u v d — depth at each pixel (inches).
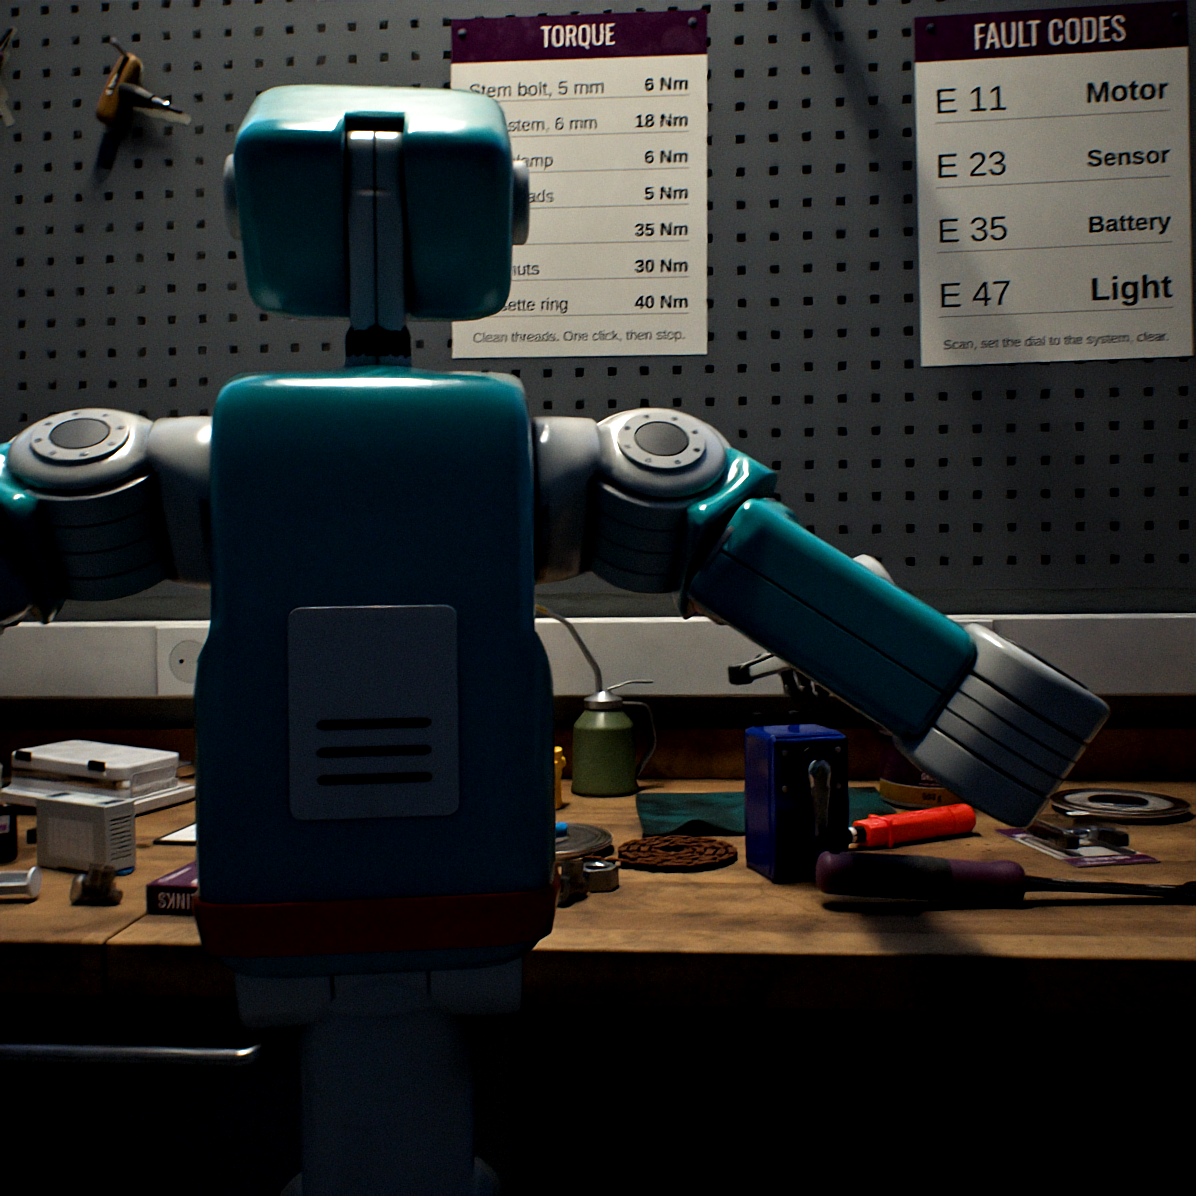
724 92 55.47
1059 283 54.38
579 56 55.97
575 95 56.02
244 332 57.58
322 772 22.57
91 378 58.25
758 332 55.56
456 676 22.90
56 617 59.29
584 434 25.60
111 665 56.91
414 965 23.17
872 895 35.05
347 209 25.39
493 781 23.02
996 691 22.80
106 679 56.94
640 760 56.18
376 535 22.89
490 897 22.86
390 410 23.12
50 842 40.83
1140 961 30.74
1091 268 54.25
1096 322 54.28
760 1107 56.90
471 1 56.36
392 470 22.97
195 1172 33.96
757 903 35.81
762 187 55.42
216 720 22.59
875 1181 56.52
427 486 23.03
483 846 22.96
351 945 22.64
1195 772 54.12
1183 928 32.96
